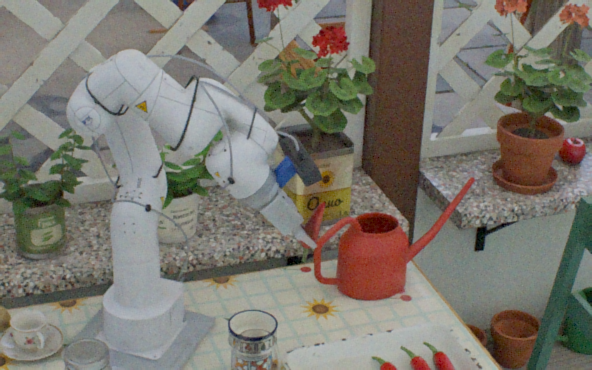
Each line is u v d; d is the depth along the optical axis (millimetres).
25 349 1900
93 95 1694
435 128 3369
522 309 2792
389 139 2415
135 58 1680
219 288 2108
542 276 2762
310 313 2044
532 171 2383
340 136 2265
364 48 2351
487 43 5440
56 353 1907
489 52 5333
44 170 2247
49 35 2126
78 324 1987
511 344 2569
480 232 2617
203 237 2196
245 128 1743
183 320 1977
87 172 2290
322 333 1989
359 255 2045
